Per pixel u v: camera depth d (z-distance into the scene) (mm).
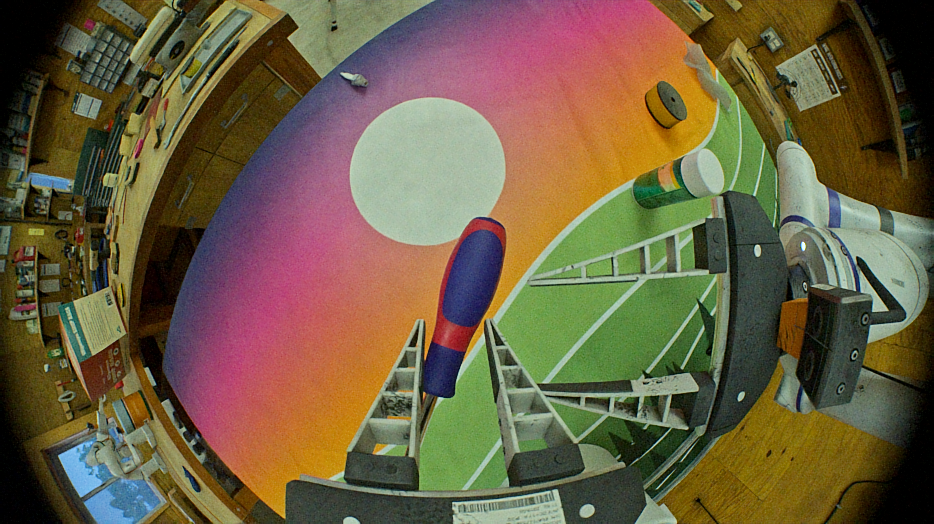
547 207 449
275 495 488
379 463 88
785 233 147
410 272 456
